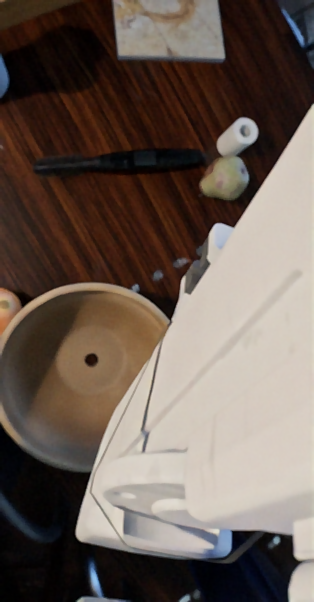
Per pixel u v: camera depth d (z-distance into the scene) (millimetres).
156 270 636
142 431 126
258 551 656
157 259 635
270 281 67
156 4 587
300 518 55
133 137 611
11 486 601
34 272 593
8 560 1513
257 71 649
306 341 50
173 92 620
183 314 120
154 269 635
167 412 111
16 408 511
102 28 586
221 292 91
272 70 656
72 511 1559
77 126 591
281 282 64
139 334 590
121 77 599
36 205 587
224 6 627
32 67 568
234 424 63
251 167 659
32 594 1546
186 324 113
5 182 574
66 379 607
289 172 73
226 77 638
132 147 612
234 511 58
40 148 581
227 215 656
